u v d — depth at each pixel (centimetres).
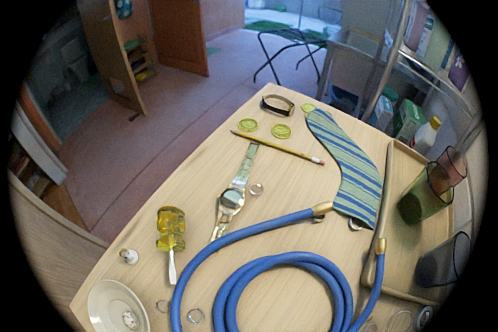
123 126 145.9
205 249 22.2
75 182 111.7
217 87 173.7
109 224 95.6
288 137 34.9
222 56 218.4
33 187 95.4
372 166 30.7
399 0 64.3
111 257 21.5
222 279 21.3
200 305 19.1
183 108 156.0
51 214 42.6
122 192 109.7
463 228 18.6
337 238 24.1
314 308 18.6
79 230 59.4
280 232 25.0
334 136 34.6
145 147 131.1
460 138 25.8
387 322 15.2
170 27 156.0
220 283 20.9
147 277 20.6
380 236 21.6
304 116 38.4
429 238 21.4
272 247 23.8
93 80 214.9
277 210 26.8
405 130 54.2
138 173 117.9
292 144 33.9
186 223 25.6
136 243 23.3
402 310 15.7
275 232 25.0
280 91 43.6
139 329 15.2
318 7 382.2
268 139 34.6
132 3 125.2
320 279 20.9
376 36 93.8
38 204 36.3
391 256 21.1
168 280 20.7
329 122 36.6
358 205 26.3
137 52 157.7
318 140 34.6
